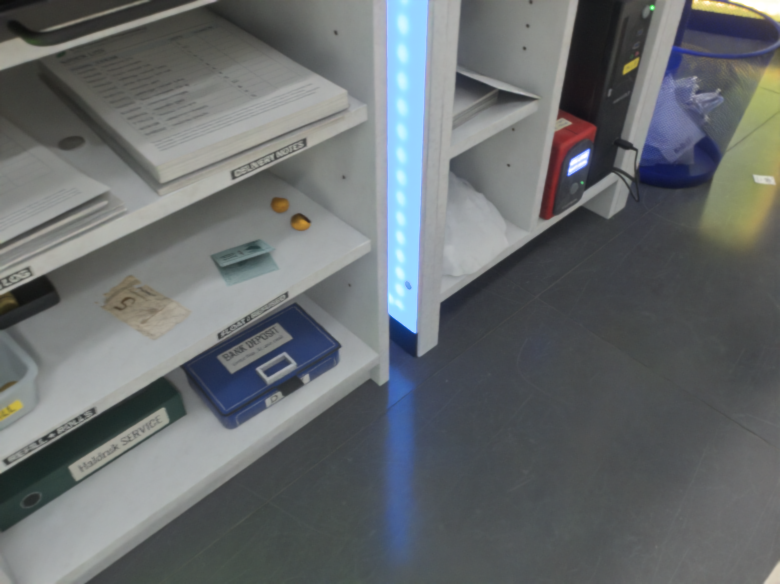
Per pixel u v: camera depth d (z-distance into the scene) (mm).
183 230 900
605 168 1242
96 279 834
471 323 1168
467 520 913
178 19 845
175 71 751
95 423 883
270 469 970
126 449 901
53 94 776
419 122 825
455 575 860
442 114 836
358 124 786
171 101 704
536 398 1055
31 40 429
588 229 1345
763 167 1492
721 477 956
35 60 836
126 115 685
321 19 744
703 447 990
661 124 1395
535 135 1049
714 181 1456
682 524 907
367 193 841
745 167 1492
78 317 789
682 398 1053
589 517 915
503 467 969
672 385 1071
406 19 758
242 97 708
